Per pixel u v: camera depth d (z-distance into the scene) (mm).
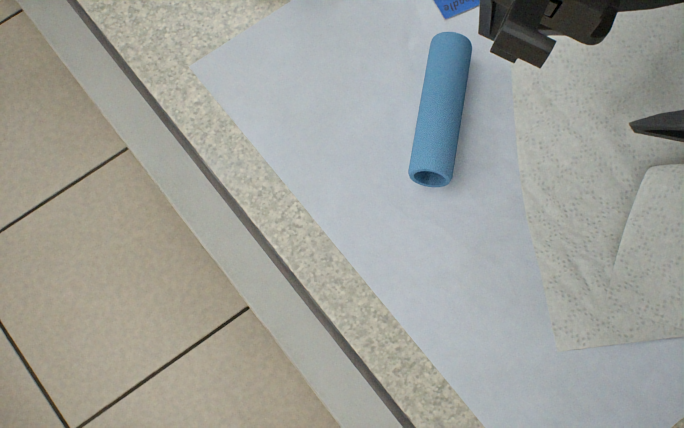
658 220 521
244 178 559
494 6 423
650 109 548
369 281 532
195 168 1277
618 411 500
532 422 500
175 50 593
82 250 1483
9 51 1623
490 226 541
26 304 1455
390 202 549
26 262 1480
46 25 1371
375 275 533
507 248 536
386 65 582
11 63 1614
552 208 542
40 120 1571
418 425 502
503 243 537
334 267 536
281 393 1387
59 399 1398
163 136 1296
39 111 1577
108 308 1447
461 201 547
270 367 1402
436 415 503
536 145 550
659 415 498
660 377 505
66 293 1458
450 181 552
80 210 1509
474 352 515
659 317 515
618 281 522
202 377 1401
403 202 549
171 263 1469
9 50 1624
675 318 513
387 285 531
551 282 524
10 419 1390
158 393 1395
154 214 1500
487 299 525
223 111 576
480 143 560
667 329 513
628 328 515
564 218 539
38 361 1421
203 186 1266
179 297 1448
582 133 547
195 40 595
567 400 503
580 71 556
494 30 443
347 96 576
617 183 542
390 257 537
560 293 522
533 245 533
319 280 534
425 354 515
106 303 1450
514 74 560
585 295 522
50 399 1401
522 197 547
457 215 544
